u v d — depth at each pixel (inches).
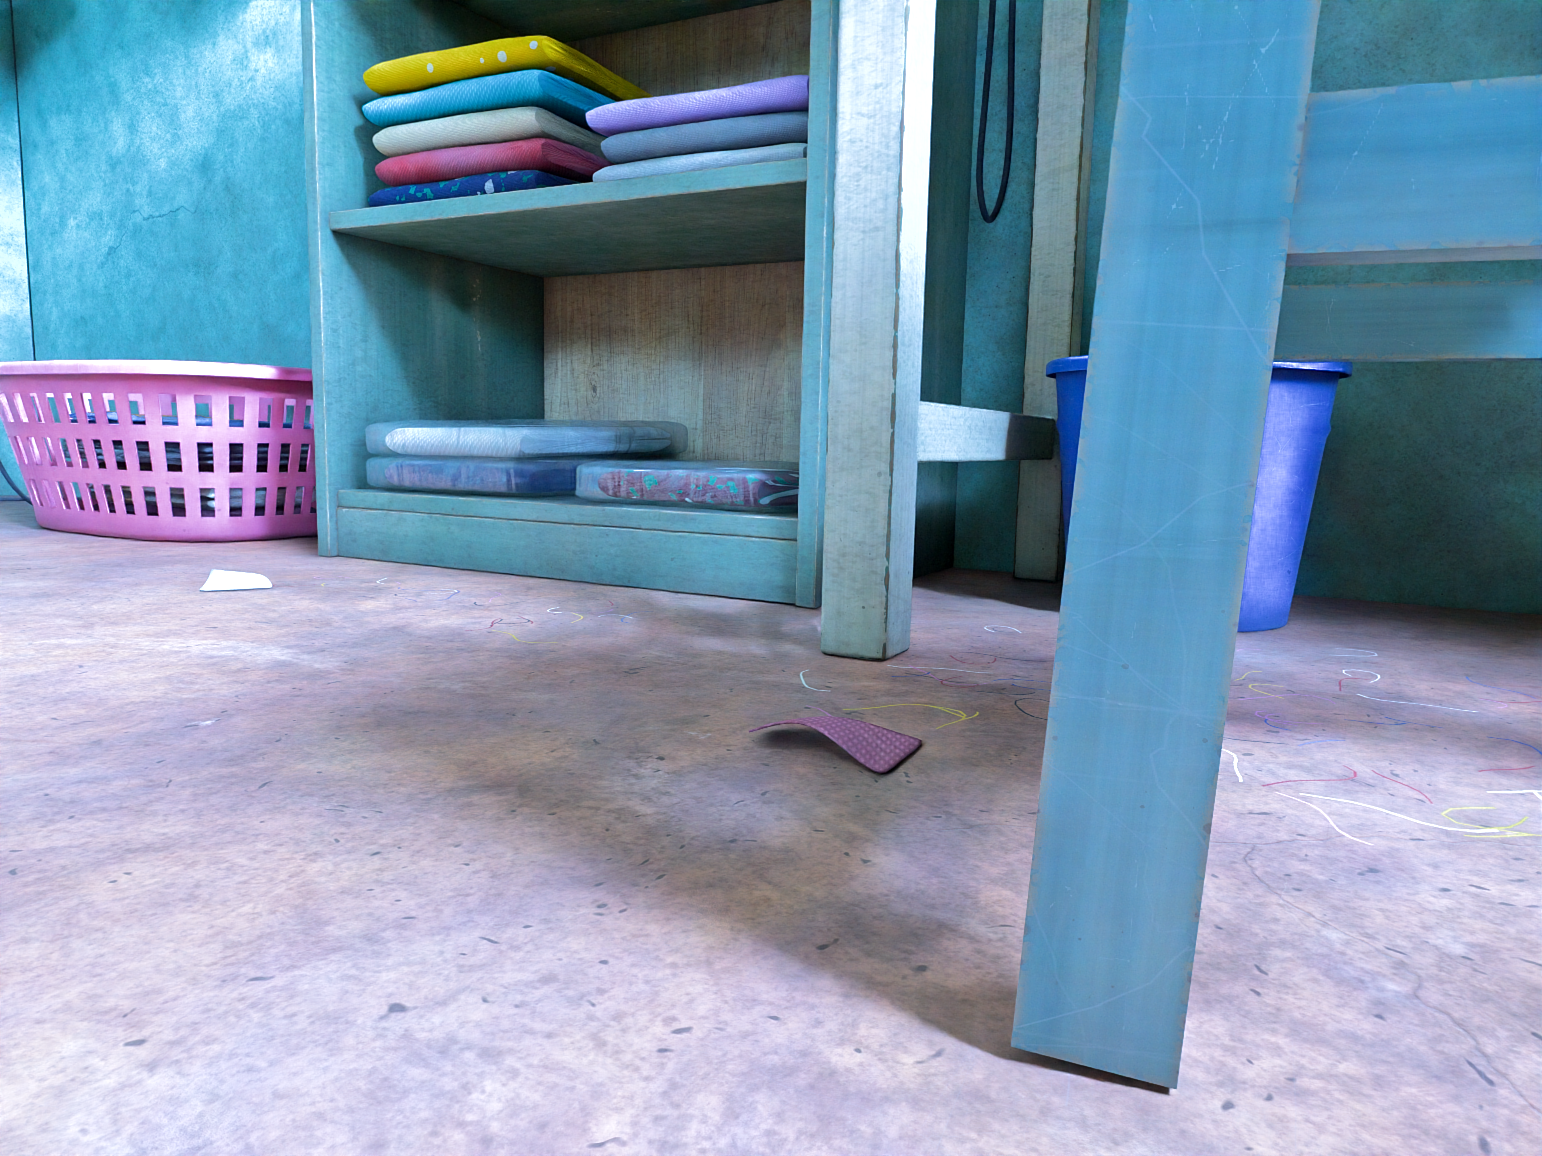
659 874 12.68
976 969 10.58
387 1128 7.94
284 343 62.92
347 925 11.18
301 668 23.08
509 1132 7.93
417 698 20.71
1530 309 16.10
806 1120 8.15
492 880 12.40
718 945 10.95
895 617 25.36
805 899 12.10
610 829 14.09
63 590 33.08
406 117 40.91
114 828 13.71
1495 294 16.23
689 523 35.19
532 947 10.80
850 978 10.34
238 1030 9.18
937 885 12.57
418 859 12.95
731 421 48.80
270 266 62.79
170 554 42.75
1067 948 8.76
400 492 42.29
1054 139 38.76
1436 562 36.56
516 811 14.68
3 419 50.88
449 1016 9.49
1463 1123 8.31
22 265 74.38
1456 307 16.42
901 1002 9.92
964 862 13.28
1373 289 16.77
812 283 31.70
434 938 10.94
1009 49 39.61
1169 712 8.34
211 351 66.14
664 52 48.47
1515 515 35.36
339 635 26.90
